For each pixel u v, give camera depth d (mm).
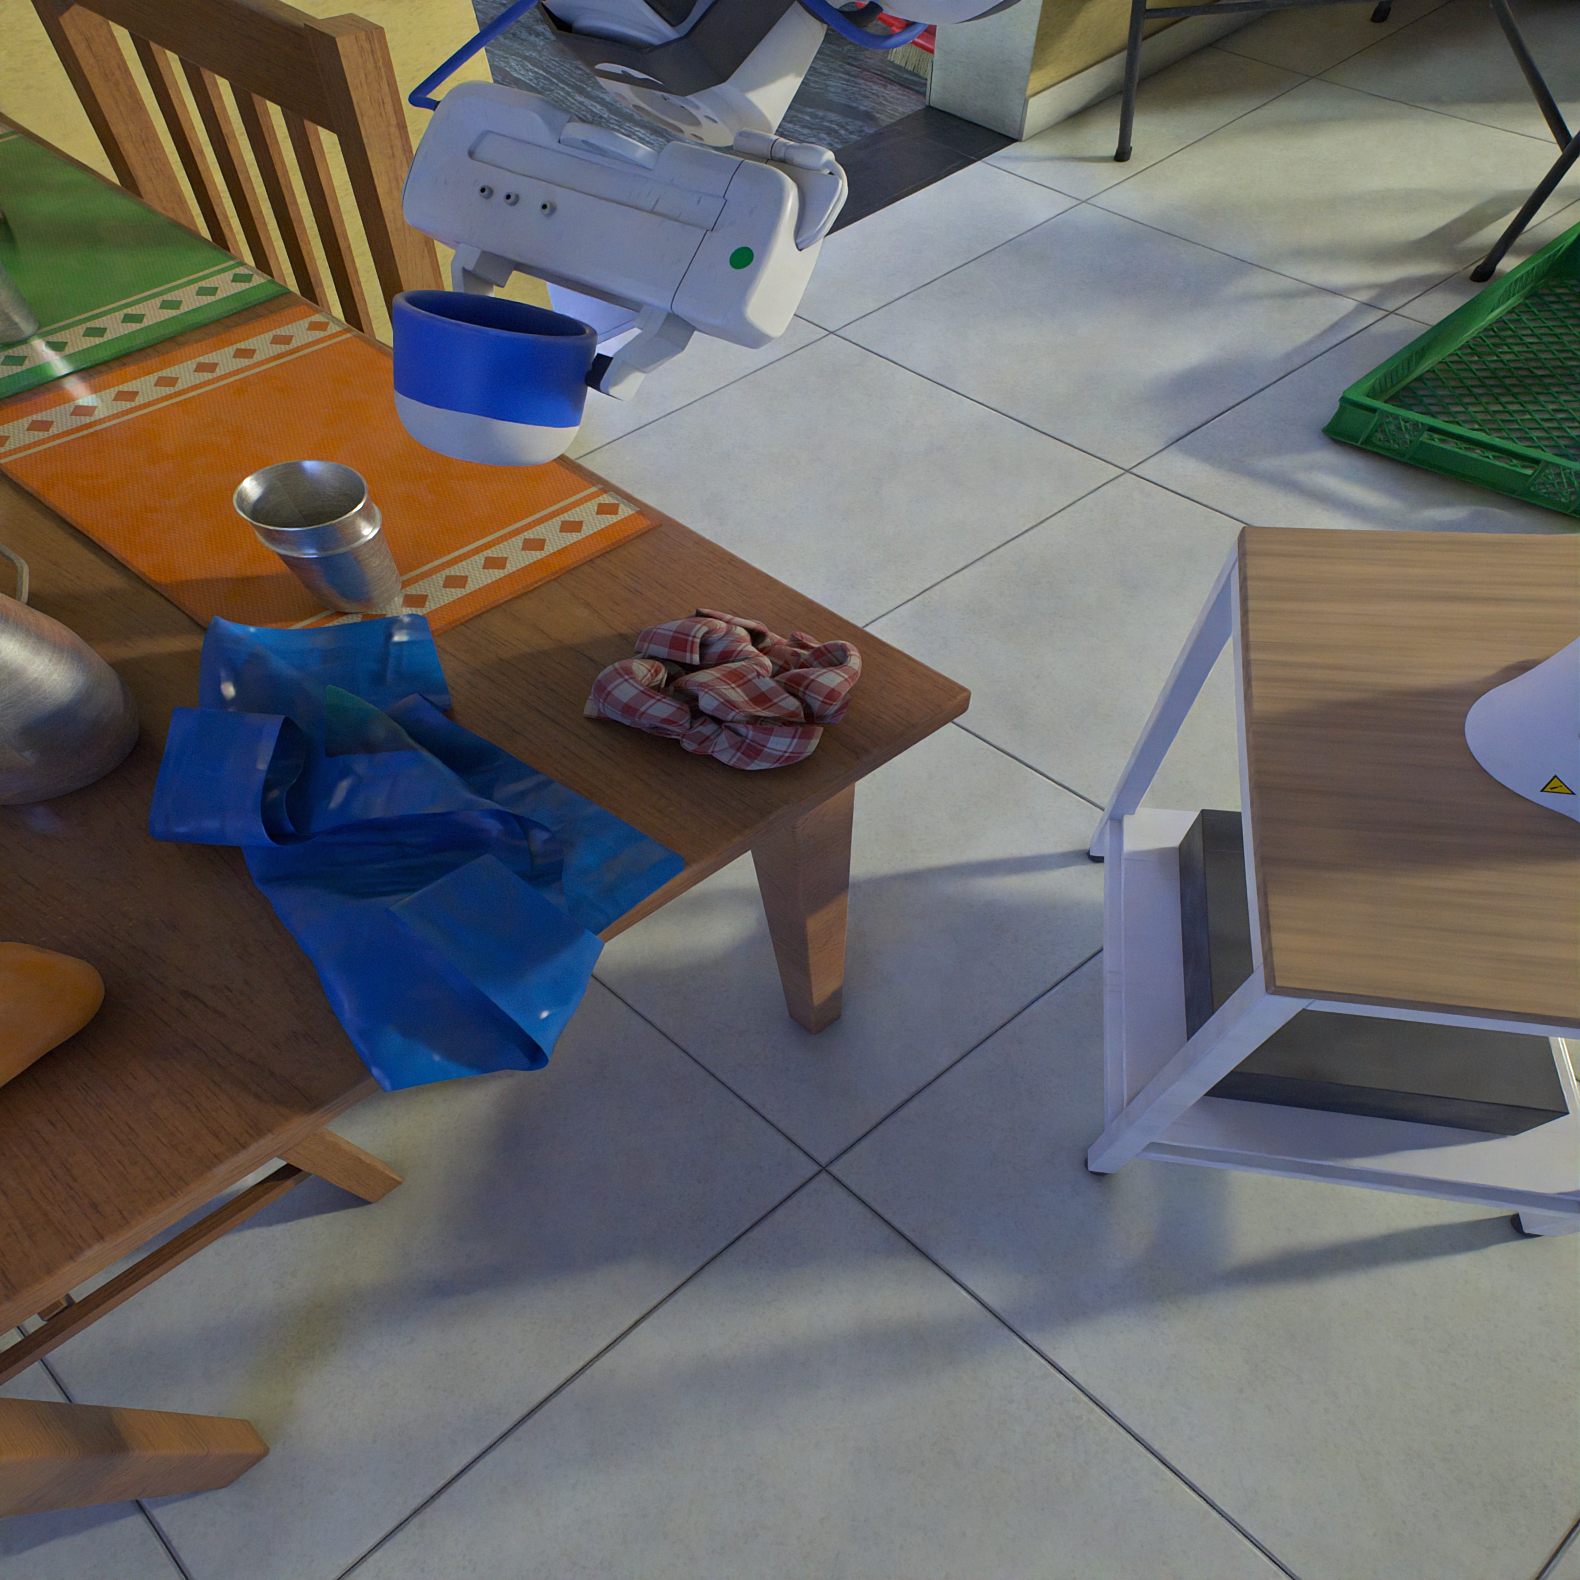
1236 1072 1120
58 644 683
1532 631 909
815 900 1030
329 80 982
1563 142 2014
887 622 1790
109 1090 626
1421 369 2074
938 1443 1169
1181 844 1361
